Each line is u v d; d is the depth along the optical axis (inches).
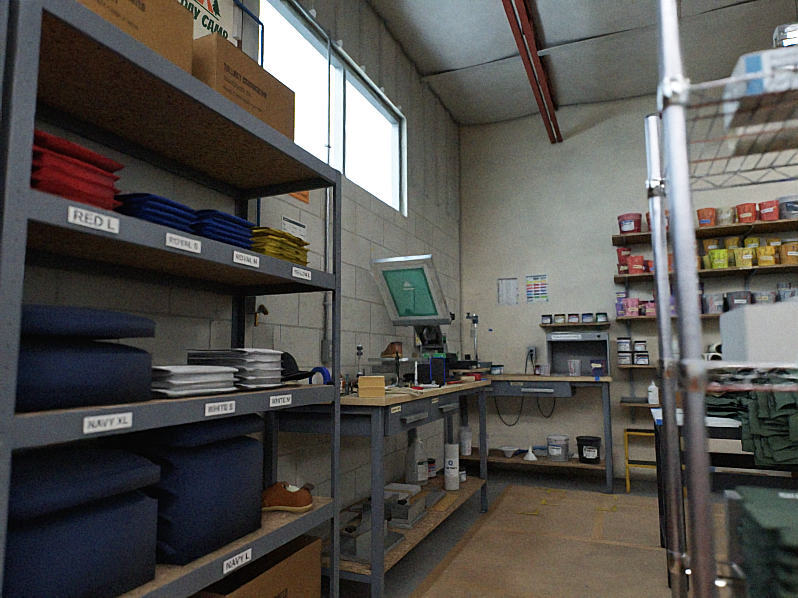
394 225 150.01
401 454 146.82
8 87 37.81
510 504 148.10
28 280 56.62
